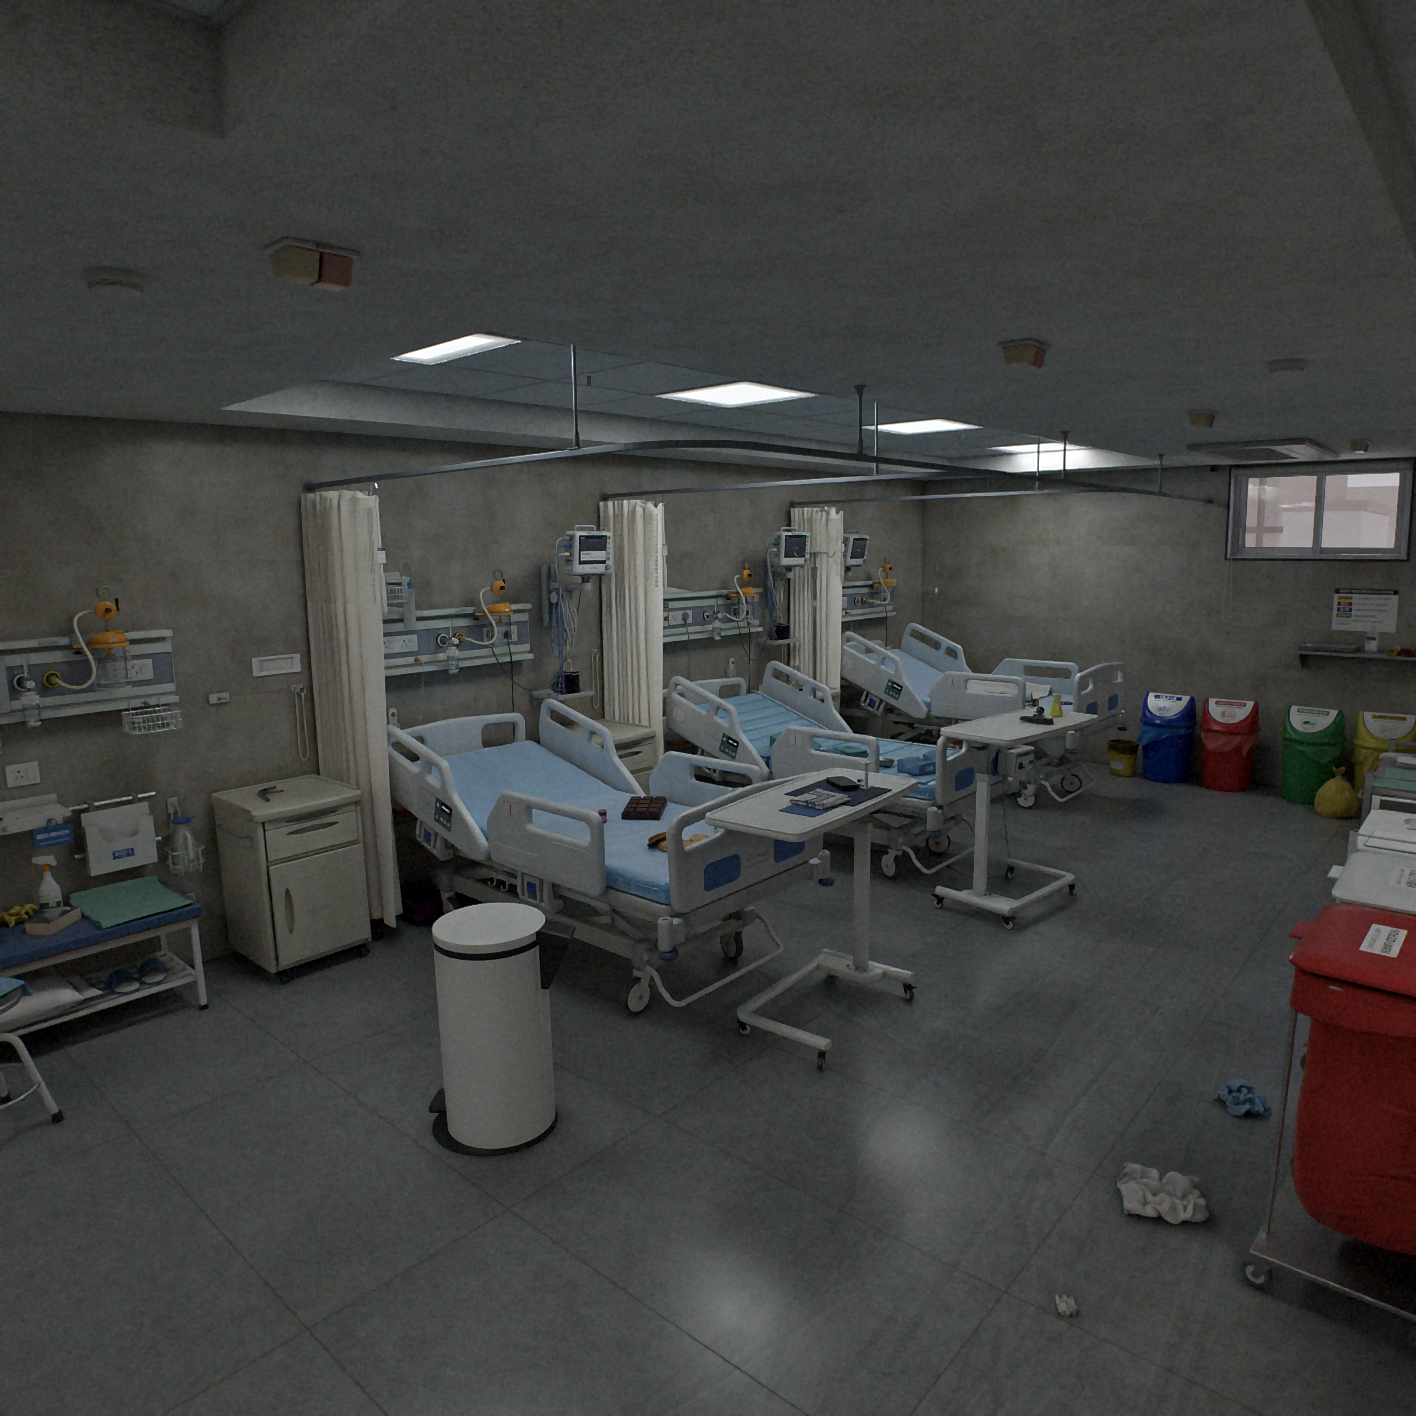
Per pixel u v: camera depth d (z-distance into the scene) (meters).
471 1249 2.491
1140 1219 2.546
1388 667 6.510
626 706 5.860
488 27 1.031
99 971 3.873
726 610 6.720
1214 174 1.464
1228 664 7.212
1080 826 6.209
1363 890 2.511
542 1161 2.868
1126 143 1.354
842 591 7.770
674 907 3.422
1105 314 2.405
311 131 1.277
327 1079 3.327
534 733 5.624
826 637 7.172
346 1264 2.430
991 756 5.236
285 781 4.465
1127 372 3.231
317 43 1.099
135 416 3.795
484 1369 2.103
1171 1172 2.641
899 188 1.543
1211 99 1.207
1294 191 1.526
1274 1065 3.288
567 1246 2.502
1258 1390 1.979
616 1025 3.709
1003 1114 3.065
